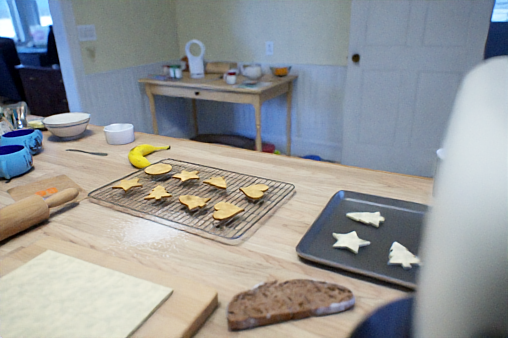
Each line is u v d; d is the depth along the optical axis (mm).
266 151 3278
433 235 151
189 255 663
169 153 1143
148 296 530
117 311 505
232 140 3767
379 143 3189
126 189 861
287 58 3451
